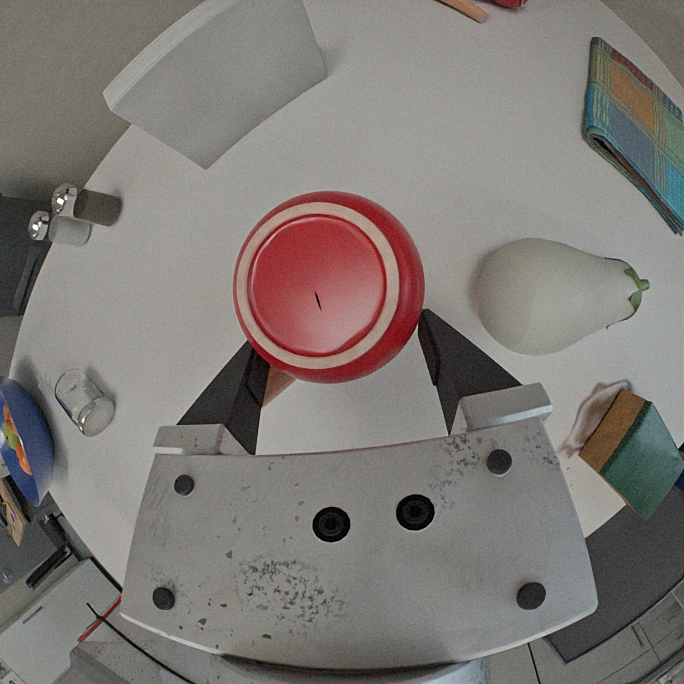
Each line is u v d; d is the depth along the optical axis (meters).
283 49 0.136
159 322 0.249
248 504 0.060
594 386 0.191
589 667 0.375
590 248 0.176
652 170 0.131
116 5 0.153
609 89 0.121
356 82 0.188
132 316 0.255
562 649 0.196
